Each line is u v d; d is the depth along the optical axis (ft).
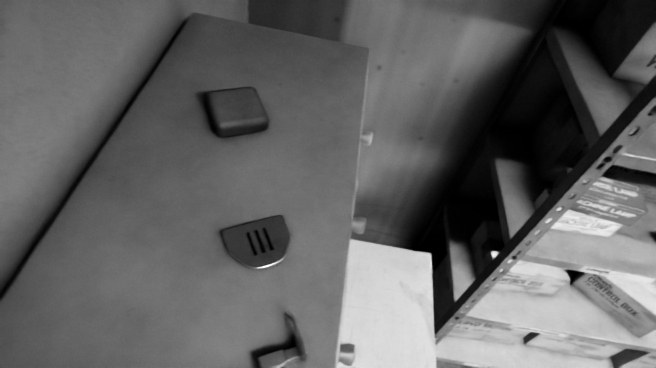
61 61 1.245
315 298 1.235
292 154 1.586
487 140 4.591
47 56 1.181
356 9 3.888
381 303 3.350
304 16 3.994
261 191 1.452
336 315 1.212
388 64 4.282
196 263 1.245
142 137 1.522
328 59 2.017
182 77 1.766
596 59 3.402
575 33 3.642
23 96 1.118
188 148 1.524
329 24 4.027
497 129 4.635
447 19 3.866
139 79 1.767
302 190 1.484
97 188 1.356
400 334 3.212
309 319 1.192
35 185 1.234
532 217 3.349
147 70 1.827
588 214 3.683
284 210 1.417
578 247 3.742
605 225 3.748
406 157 5.236
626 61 3.136
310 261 1.310
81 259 1.198
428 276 3.575
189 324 1.131
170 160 1.476
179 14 2.061
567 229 3.825
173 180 1.423
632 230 3.980
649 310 4.497
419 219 6.147
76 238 1.236
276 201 1.435
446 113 4.664
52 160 1.291
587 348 5.684
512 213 3.876
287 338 1.148
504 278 4.630
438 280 5.945
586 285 4.913
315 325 1.183
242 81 1.812
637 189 3.666
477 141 4.843
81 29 1.311
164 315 1.135
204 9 2.409
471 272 4.953
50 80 1.213
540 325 4.655
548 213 3.152
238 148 1.562
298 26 4.077
